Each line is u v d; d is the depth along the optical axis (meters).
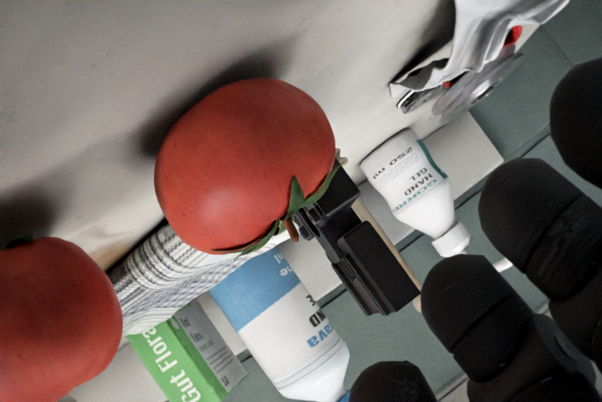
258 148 0.134
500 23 0.229
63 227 0.170
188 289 0.372
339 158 0.257
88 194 0.161
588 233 0.092
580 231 0.093
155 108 0.141
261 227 0.148
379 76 0.259
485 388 0.117
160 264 0.239
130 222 0.216
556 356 0.105
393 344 0.663
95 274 0.133
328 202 0.190
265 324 0.468
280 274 0.485
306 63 0.182
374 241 0.194
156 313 0.383
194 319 0.530
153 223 0.240
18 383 0.111
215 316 0.651
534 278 0.103
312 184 0.148
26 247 0.124
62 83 0.101
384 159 0.473
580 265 0.091
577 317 0.091
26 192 0.130
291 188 0.140
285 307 0.472
